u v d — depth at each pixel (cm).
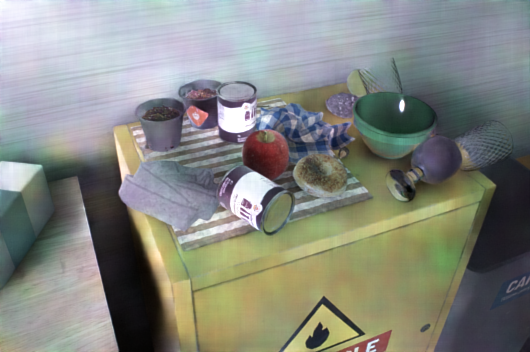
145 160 93.6
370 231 82.8
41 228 92.5
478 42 133.9
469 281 117.0
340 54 117.9
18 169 89.5
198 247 76.7
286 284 81.6
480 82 143.2
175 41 99.9
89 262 87.1
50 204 95.1
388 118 102.2
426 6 120.1
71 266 86.2
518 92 152.9
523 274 125.2
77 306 79.5
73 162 105.4
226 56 106.3
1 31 85.5
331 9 110.1
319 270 83.1
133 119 105.7
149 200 81.1
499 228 161.9
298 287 83.4
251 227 80.0
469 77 140.1
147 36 97.0
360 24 115.4
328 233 80.0
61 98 96.7
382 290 94.9
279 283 80.7
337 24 112.9
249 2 101.5
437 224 90.0
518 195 152.0
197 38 101.4
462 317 125.0
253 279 77.5
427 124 96.4
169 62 101.8
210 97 99.7
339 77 121.6
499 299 127.9
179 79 104.9
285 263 78.9
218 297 76.6
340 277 86.7
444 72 135.0
